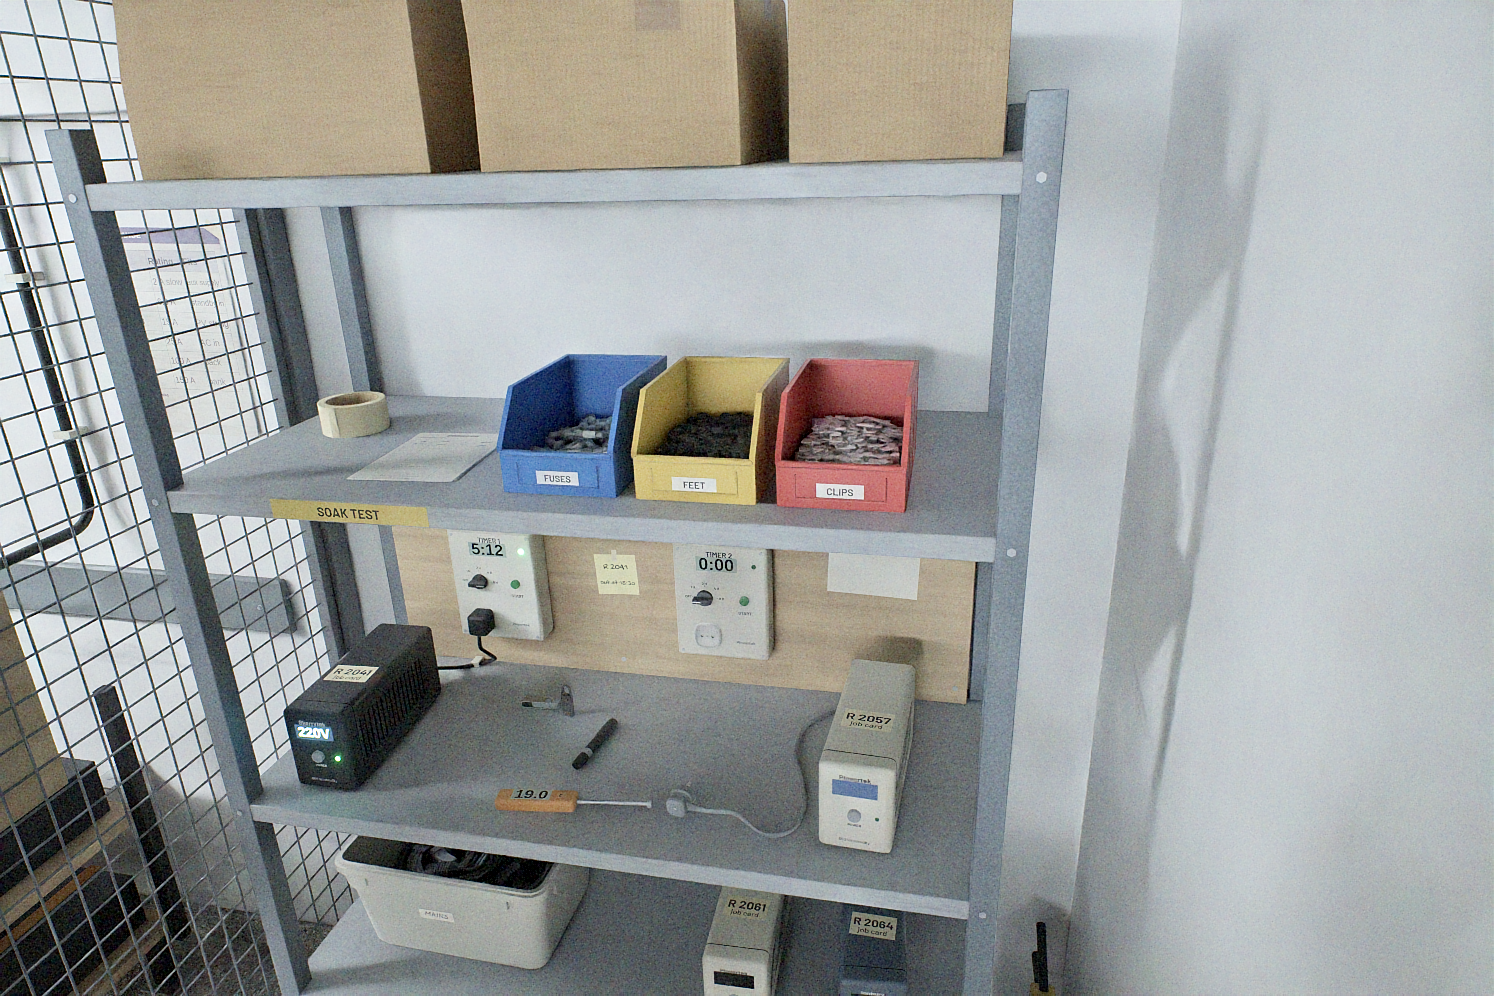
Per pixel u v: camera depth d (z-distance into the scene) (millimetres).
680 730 1571
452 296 1617
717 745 1529
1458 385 515
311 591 1916
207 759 2158
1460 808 492
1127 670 1386
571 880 1643
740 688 1686
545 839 1335
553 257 1554
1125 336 1408
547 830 1352
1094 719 1646
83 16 1579
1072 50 1290
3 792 1217
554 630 1746
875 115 979
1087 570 1550
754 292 1503
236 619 1960
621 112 1002
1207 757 954
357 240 1618
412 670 1583
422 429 1481
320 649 1967
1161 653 1178
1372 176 638
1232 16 1006
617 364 1359
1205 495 1013
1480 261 500
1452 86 539
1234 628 888
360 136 1079
